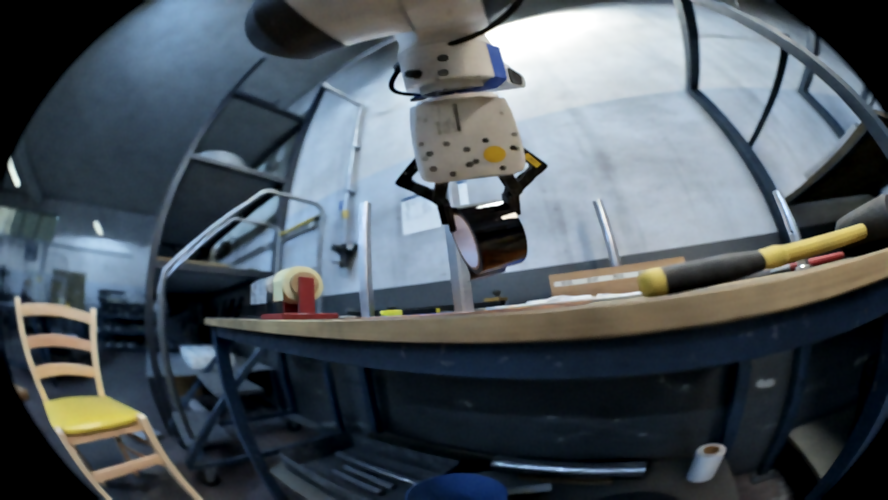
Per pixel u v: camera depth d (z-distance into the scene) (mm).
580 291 623
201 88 1632
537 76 898
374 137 1345
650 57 635
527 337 164
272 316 433
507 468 571
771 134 425
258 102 1447
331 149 1569
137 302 2826
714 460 287
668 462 433
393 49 1626
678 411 524
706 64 503
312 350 314
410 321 210
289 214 1678
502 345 197
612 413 621
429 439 897
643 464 419
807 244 103
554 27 876
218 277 1563
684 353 134
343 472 570
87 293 2574
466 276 466
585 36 785
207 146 1829
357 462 626
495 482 372
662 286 156
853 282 53
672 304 125
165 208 969
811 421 216
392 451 694
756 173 461
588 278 617
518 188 275
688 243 604
